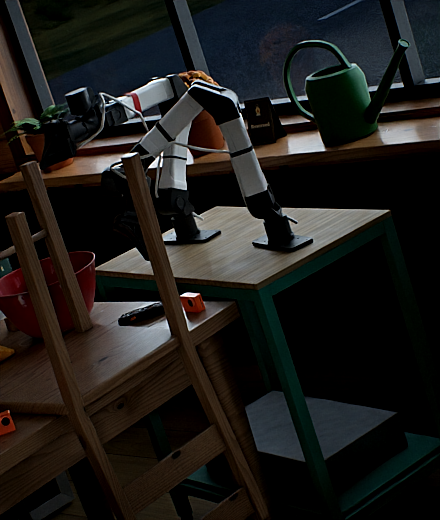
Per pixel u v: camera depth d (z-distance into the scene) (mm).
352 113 4491
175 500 4422
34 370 3589
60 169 5537
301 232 3943
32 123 5562
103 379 3373
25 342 3931
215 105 3764
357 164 4787
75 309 3740
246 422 3778
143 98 4100
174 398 5437
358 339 5096
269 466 4100
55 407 3321
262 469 3816
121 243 5727
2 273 4041
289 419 4252
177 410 5316
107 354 3531
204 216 4418
